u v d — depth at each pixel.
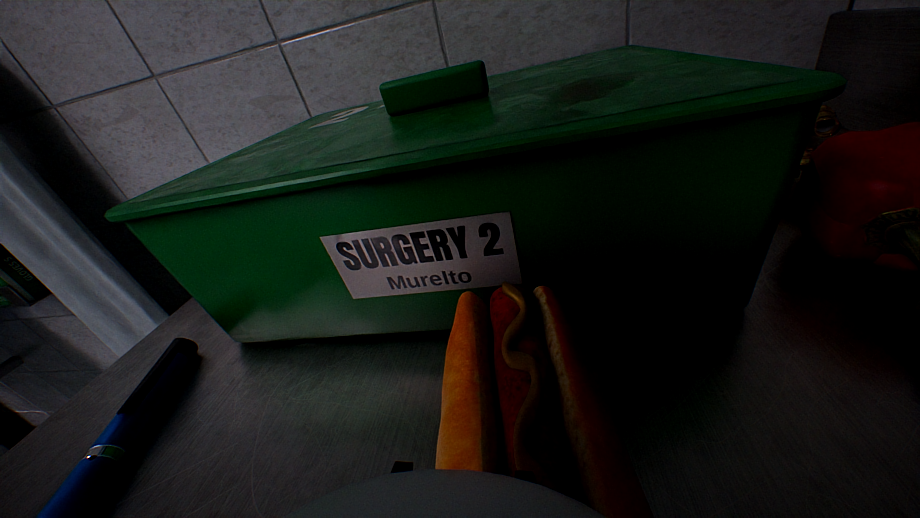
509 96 0.213
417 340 0.202
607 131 0.122
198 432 0.179
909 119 0.259
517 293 0.146
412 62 0.387
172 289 0.662
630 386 0.150
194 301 0.301
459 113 0.199
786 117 0.116
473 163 0.138
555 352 0.125
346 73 0.403
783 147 0.122
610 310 0.175
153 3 0.391
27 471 0.181
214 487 0.152
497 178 0.141
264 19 0.384
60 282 0.560
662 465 0.123
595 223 0.148
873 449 0.114
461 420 0.109
